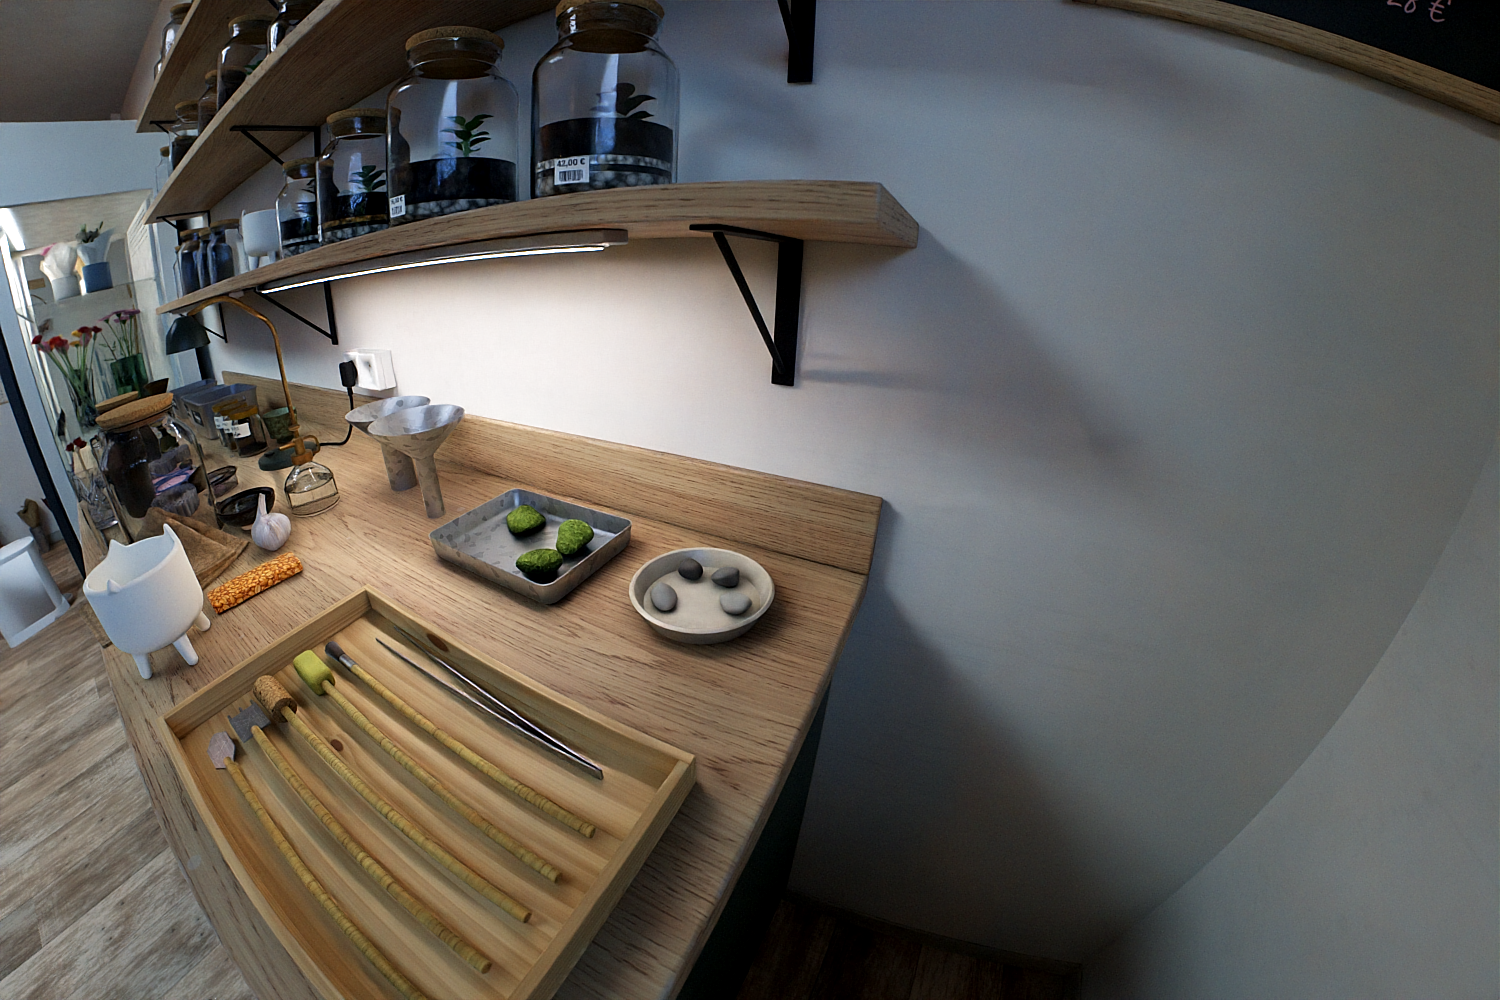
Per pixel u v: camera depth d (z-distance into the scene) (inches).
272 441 34.45
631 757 12.83
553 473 27.17
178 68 22.03
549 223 12.72
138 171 33.62
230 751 10.01
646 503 25.23
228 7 18.02
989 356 17.08
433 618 17.49
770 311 19.72
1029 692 21.50
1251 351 12.84
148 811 30.31
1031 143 13.56
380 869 8.48
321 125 25.87
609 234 13.50
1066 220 14.15
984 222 15.32
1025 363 16.63
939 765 25.39
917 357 18.17
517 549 22.10
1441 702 9.19
